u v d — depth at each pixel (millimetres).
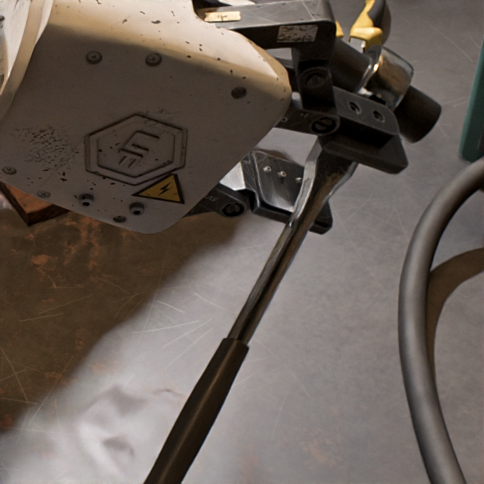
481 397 525
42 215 663
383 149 401
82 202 396
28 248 646
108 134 368
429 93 745
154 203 399
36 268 630
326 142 390
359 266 608
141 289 608
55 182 390
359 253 617
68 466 512
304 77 371
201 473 502
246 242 633
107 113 358
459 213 639
